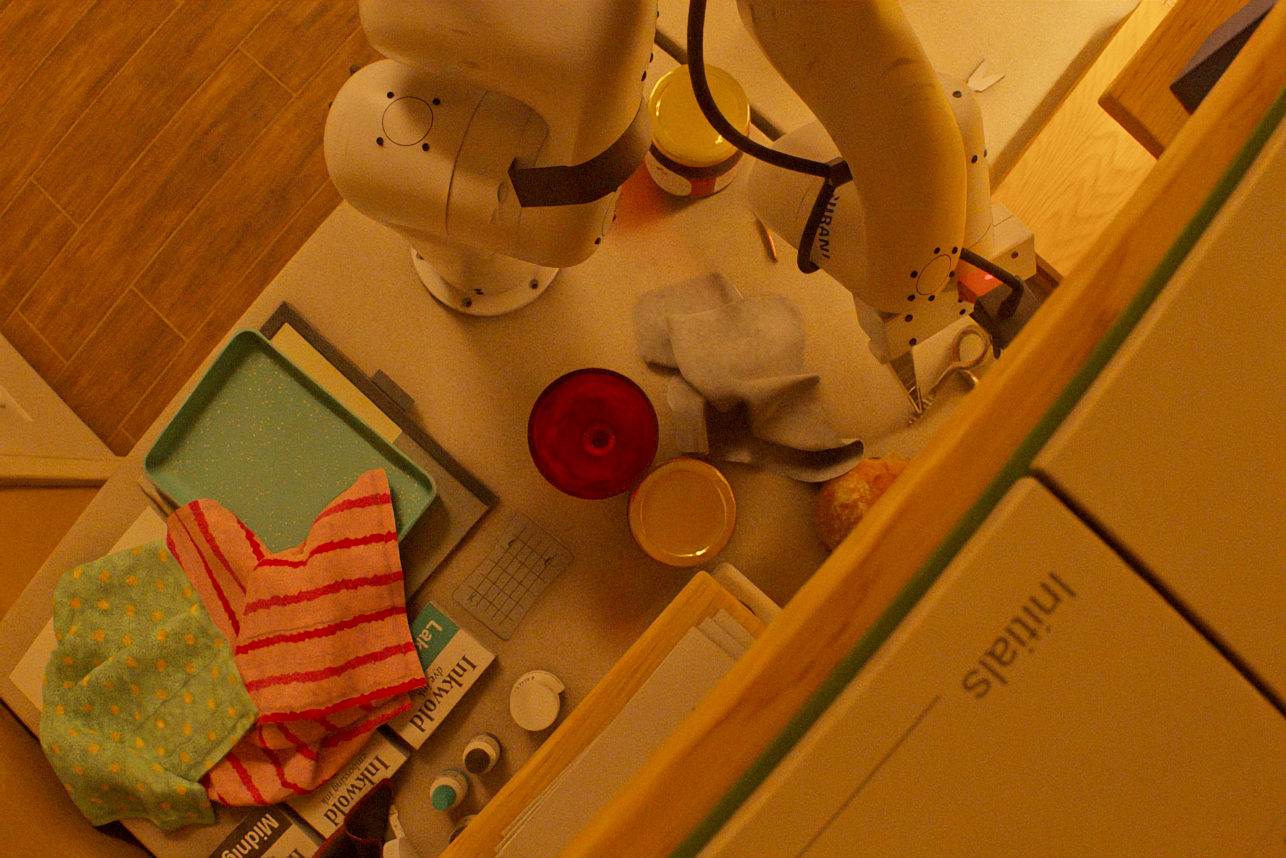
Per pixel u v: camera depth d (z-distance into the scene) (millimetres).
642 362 913
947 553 237
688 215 917
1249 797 226
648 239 916
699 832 235
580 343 914
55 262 1837
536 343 914
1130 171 861
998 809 226
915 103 562
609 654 905
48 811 862
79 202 1840
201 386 876
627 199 918
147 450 912
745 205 917
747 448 898
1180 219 241
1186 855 226
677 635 487
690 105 791
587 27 522
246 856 881
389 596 867
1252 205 231
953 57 921
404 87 607
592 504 909
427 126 601
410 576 900
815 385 905
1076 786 226
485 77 554
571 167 577
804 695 238
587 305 915
